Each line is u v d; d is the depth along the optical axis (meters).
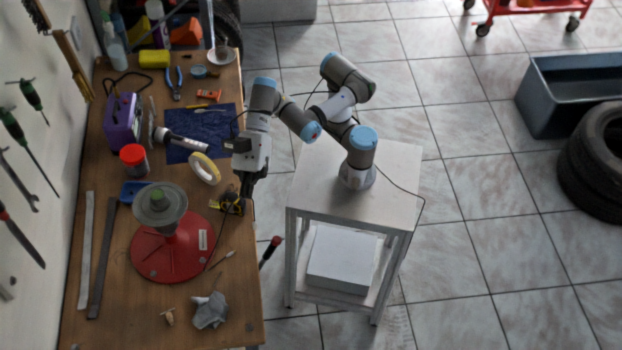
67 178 1.671
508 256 2.641
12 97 1.280
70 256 1.612
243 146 1.376
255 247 1.650
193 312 1.523
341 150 1.941
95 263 1.600
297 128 1.466
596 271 2.610
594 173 2.604
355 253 2.334
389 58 3.445
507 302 2.500
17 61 1.328
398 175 1.885
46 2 1.575
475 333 2.408
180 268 1.579
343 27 3.608
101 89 2.013
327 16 3.669
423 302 2.487
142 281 1.572
